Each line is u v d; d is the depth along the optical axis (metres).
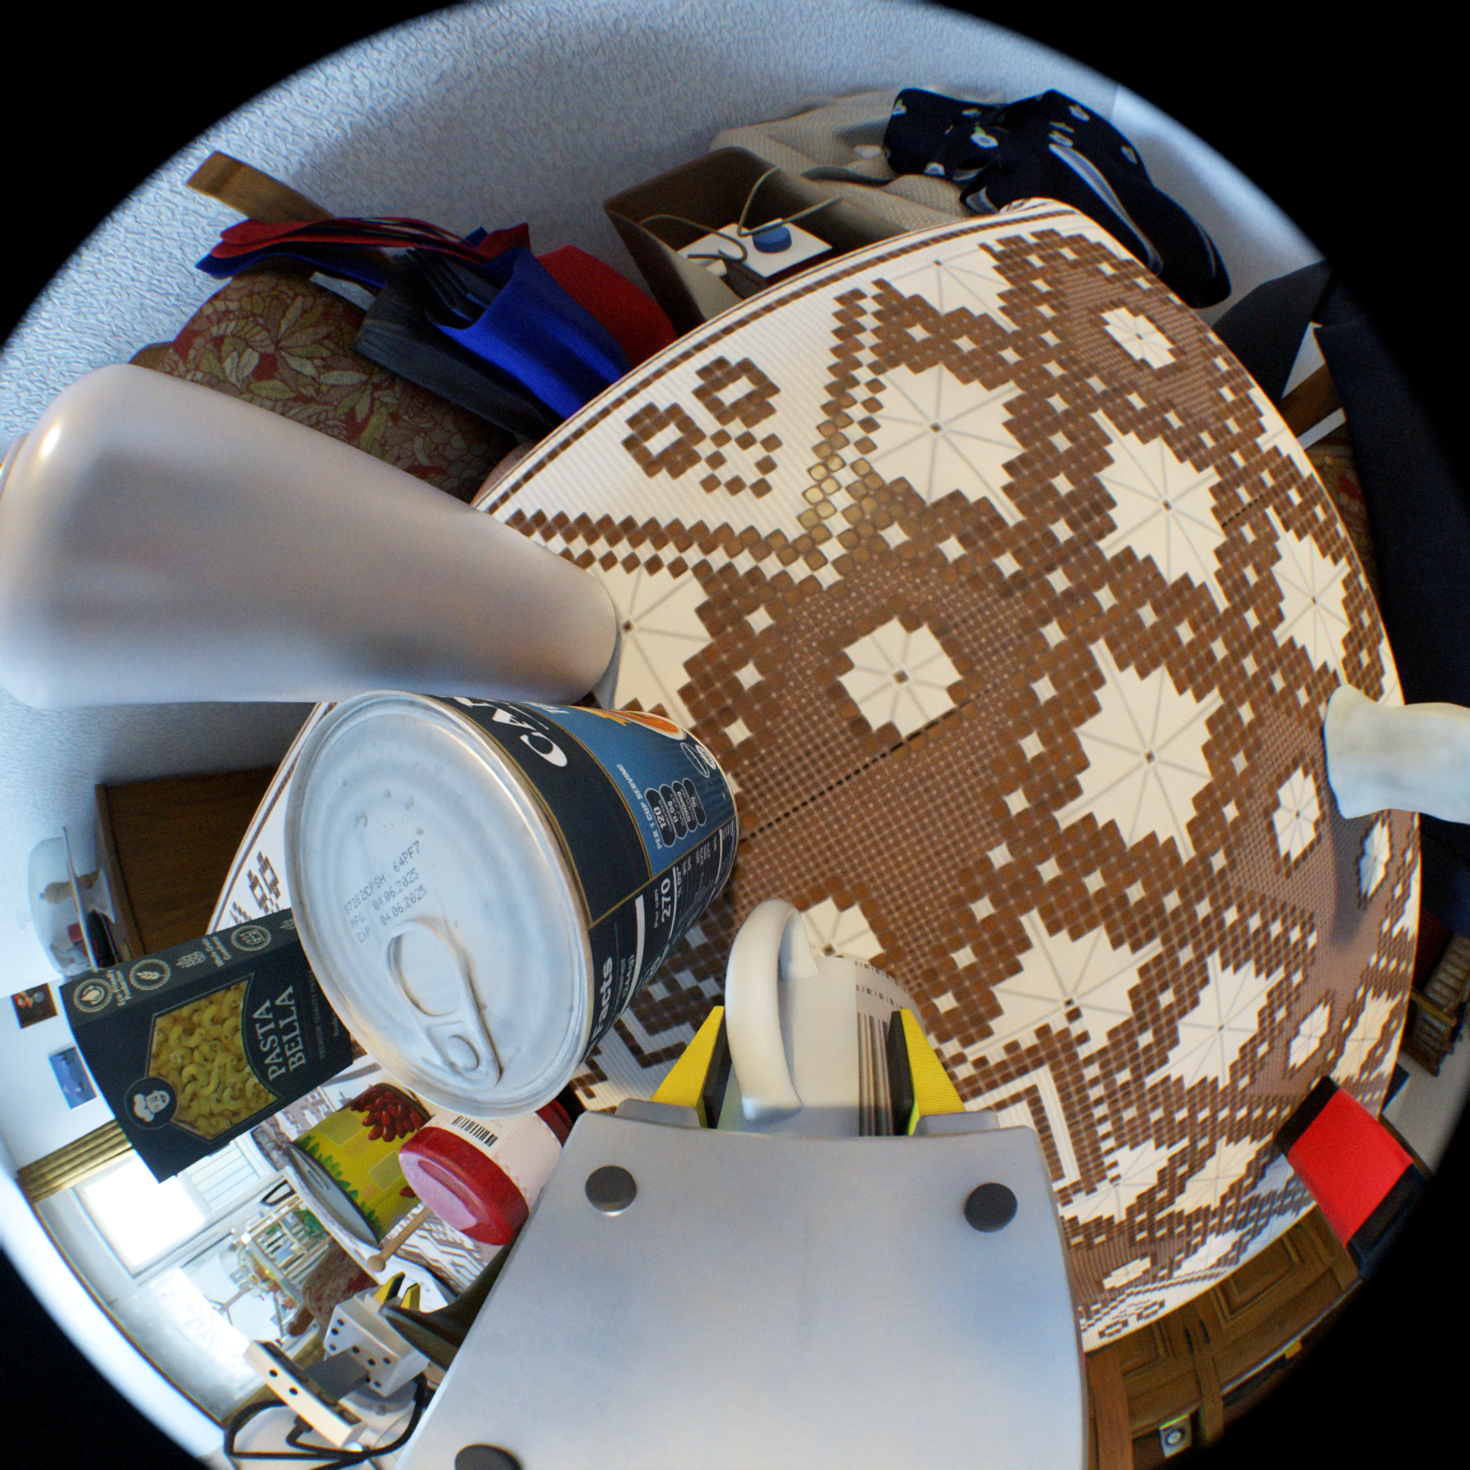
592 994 0.068
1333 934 0.093
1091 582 0.127
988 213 0.159
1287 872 0.106
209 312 0.101
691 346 0.149
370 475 0.067
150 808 0.564
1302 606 0.088
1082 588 0.128
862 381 0.137
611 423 0.163
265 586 0.053
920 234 0.108
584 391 0.311
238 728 0.724
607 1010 0.077
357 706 0.078
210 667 0.052
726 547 0.163
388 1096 0.253
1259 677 0.105
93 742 0.405
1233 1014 0.118
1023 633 0.137
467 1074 0.082
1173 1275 0.118
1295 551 0.084
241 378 0.166
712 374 0.153
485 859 0.073
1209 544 0.104
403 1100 0.256
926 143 0.128
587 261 0.250
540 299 0.215
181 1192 1.509
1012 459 0.127
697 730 0.175
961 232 0.104
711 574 0.165
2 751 0.205
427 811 0.076
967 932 0.156
